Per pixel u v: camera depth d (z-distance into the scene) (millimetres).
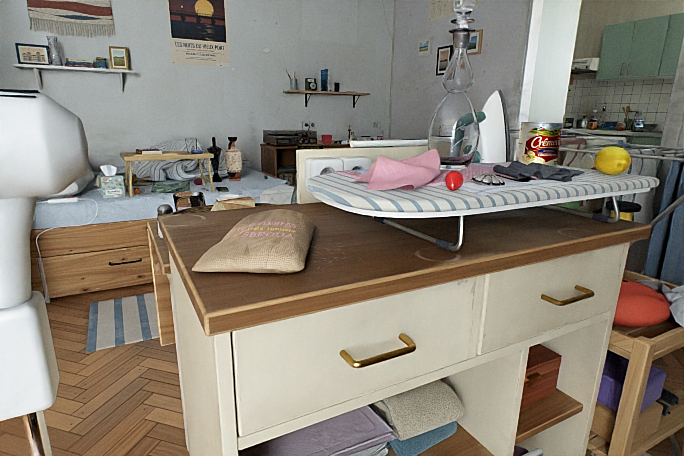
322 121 4414
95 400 1555
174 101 3706
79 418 1464
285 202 2870
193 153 2602
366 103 4606
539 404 898
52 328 2062
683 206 1262
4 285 473
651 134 4169
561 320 745
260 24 3887
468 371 852
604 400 983
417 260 565
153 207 2476
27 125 423
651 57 4327
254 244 523
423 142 1017
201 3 3614
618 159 722
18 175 430
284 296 448
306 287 472
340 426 756
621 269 806
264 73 4012
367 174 647
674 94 2360
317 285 478
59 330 2044
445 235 684
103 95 3447
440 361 618
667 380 1725
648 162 1428
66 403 1537
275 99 4123
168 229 695
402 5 4383
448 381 911
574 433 929
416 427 771
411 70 4375
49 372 512
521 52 3188
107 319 2150
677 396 1142
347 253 589
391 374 577
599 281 773
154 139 3704
